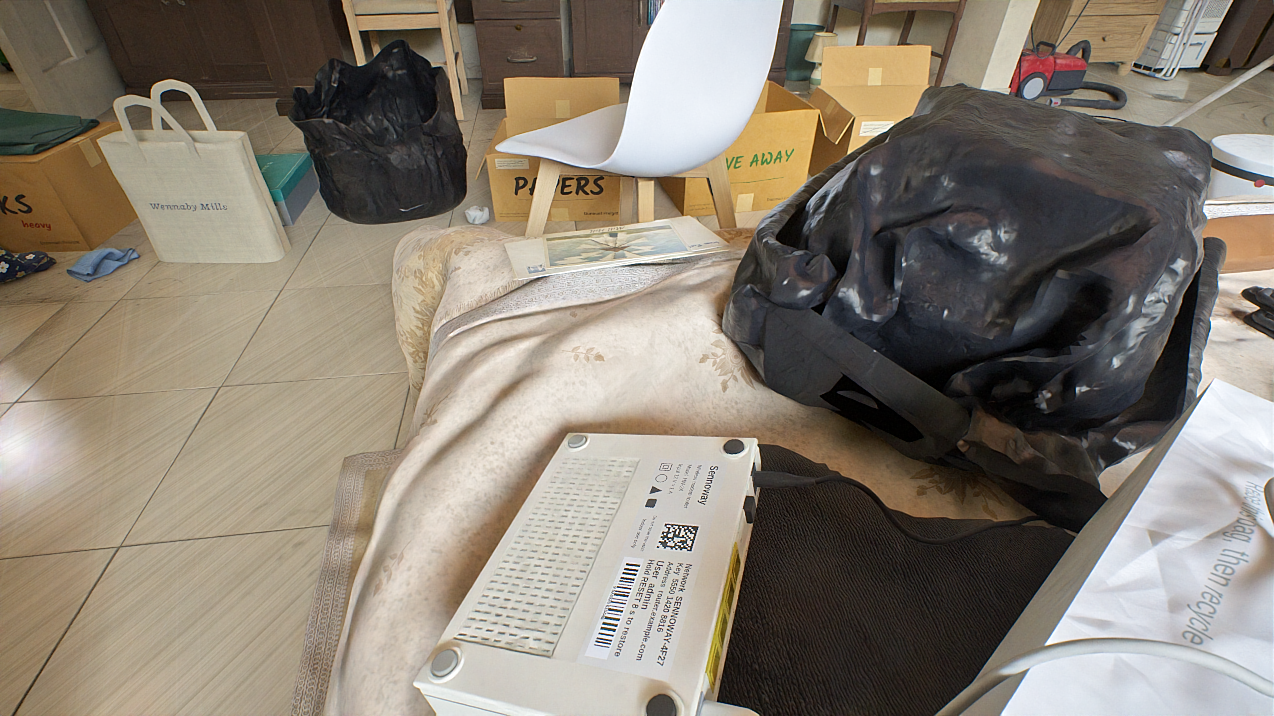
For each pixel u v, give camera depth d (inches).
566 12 132.20
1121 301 14.31
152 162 61.16
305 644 33.01
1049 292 15.63
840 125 76.00
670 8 34.58
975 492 17.17
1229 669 5.71
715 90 40.65
